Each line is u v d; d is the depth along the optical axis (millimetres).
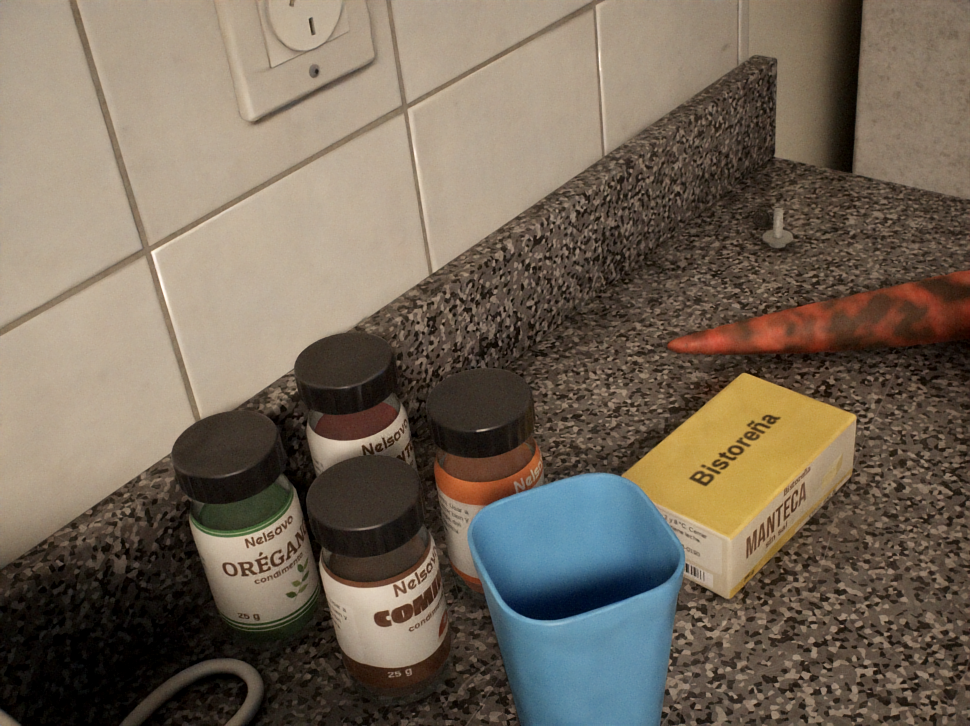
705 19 762
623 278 733
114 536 492
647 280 728
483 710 481
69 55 437
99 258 474
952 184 791
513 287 652
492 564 434
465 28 595
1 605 460
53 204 451
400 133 582
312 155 544
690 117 742
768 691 473
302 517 505
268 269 544
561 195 677
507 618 388
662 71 742
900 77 777
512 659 411
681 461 534
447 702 486
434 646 477
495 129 636
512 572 443
